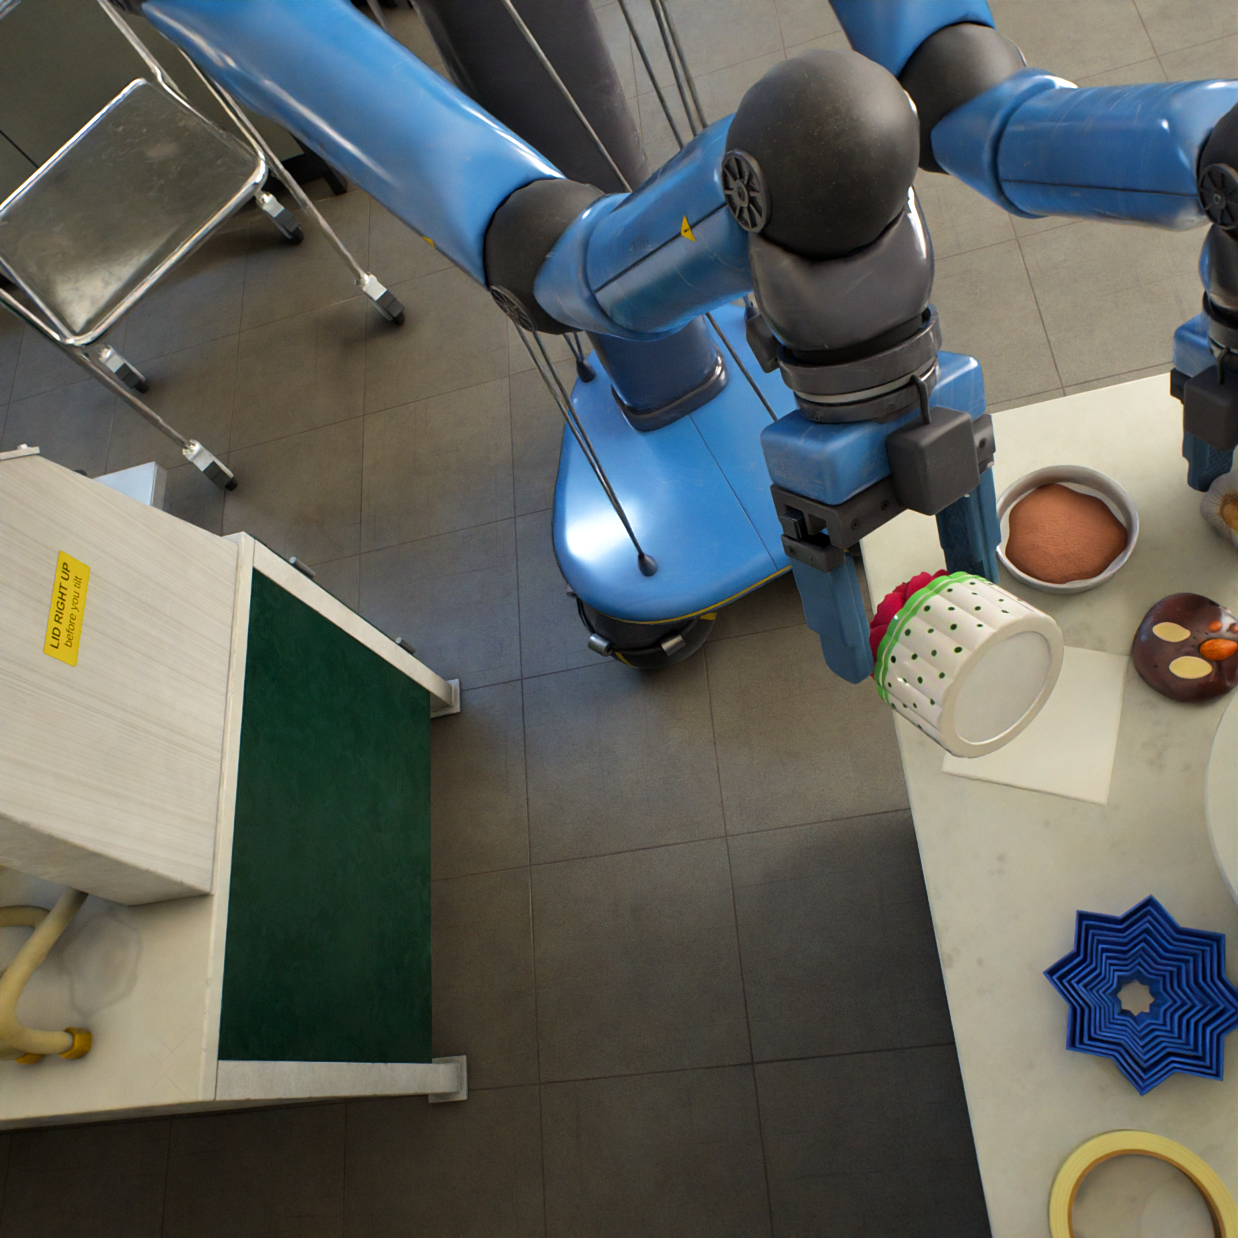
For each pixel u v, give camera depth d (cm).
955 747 49.5
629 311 57.6
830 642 50.9
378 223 237.5
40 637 97.5
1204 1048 56.1
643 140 222.2
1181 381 60.6
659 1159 147.6
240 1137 167.3
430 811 168.1
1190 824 61.7
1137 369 169.8
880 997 146.8
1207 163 48.8
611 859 165.9
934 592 49.8
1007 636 47.3
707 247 45.0
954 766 67.0
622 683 176.7
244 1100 113.7
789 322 41.8
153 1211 167.0
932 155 73.9
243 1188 164.0
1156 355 169.7
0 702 91.7
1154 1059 56.3
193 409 233.0
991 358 178.5
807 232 39.4
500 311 216.2
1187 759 63.0
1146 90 55.1
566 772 173.7
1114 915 61.1
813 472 44.1
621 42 235.7
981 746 50.5
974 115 67.7
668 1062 152.1
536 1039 159.0
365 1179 158.9
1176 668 63.5
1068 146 59.3
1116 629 67.1
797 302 41.0
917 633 48.8
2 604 93.9
